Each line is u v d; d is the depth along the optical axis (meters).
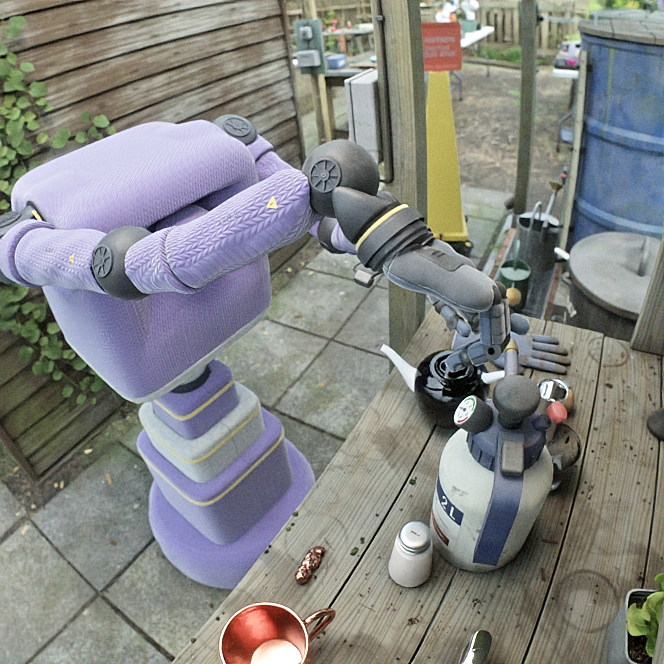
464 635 0.447
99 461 1.790
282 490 1.362
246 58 2.267
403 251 0.378
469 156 3.954
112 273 0.532
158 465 1.222
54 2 1.429
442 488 0.496
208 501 1.127
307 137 5.035
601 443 0.627
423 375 0.709
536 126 4.427
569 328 0.862
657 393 0.672
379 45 0.864
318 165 0.400
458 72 7.092
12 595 1.282
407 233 0.372
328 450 1.701
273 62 2.449
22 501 1.639
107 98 1.703
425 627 0.467
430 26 2.194
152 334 0.842
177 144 0.874
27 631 1.169
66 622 1.203
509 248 2.559
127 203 0.731
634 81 1.116
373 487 0.663
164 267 0.490
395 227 0.372
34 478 1.682
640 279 0.956
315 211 0.438
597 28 1.182
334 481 0.685
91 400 1.825
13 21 1.296
